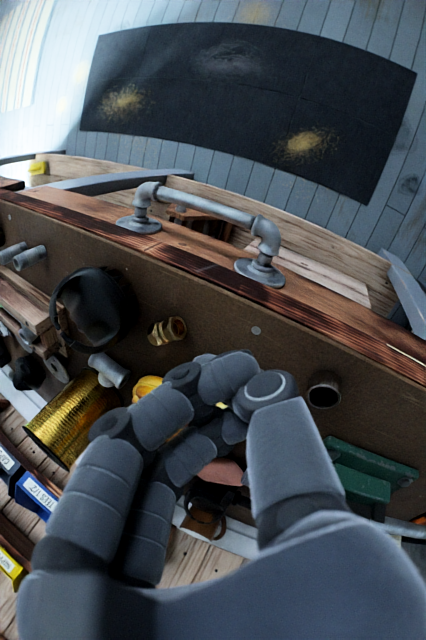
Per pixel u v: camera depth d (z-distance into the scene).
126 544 0.071
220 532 0.489
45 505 0.328
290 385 0.103
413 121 0.564
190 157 0.965
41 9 0.526
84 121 1.003
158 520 0.086
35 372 0.487
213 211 0.274
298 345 0.216
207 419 0.130
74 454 0.307
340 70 0.563
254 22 0.537
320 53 0.546
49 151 1.049
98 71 0.814
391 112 0.581
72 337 0.366
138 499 0.092
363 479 0.243
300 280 0.322
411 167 0.662
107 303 0.221
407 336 0.293
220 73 0.712
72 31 0.667
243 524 0.559
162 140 0.959
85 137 1.062
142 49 0.707
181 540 0.481
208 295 0.225
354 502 0.228
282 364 0.233
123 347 0.319
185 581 0.400
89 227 0.250
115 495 0.072
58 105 0.985
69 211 0.276
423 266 0.823
